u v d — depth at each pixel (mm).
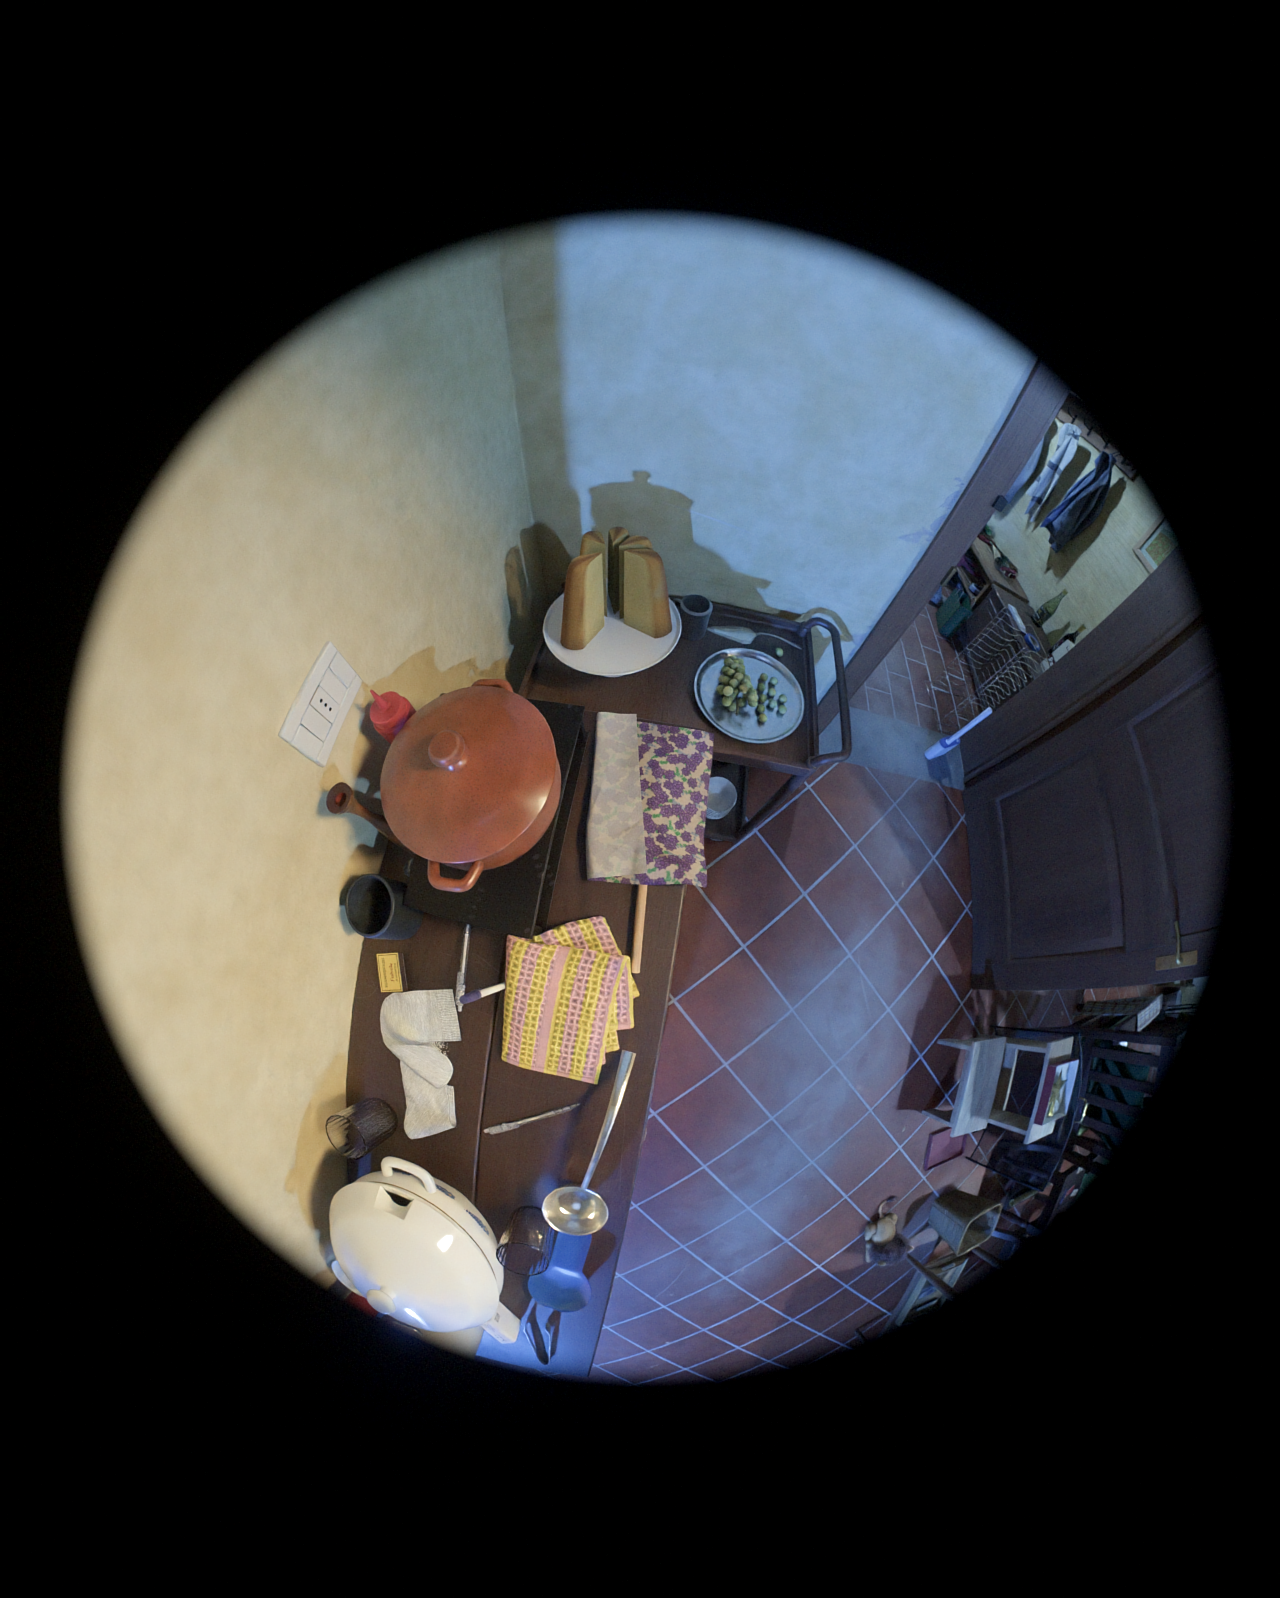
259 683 252
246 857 262
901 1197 952
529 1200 357
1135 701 630
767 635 926
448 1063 420
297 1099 284
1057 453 926
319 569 284
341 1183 309
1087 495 847
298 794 334
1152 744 571
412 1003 444
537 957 453
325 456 219
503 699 393
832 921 1394
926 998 1289
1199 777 383
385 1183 259
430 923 486
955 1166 983
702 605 827
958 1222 697
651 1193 1007
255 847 274
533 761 370
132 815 129
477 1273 207
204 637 175
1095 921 746
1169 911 453
